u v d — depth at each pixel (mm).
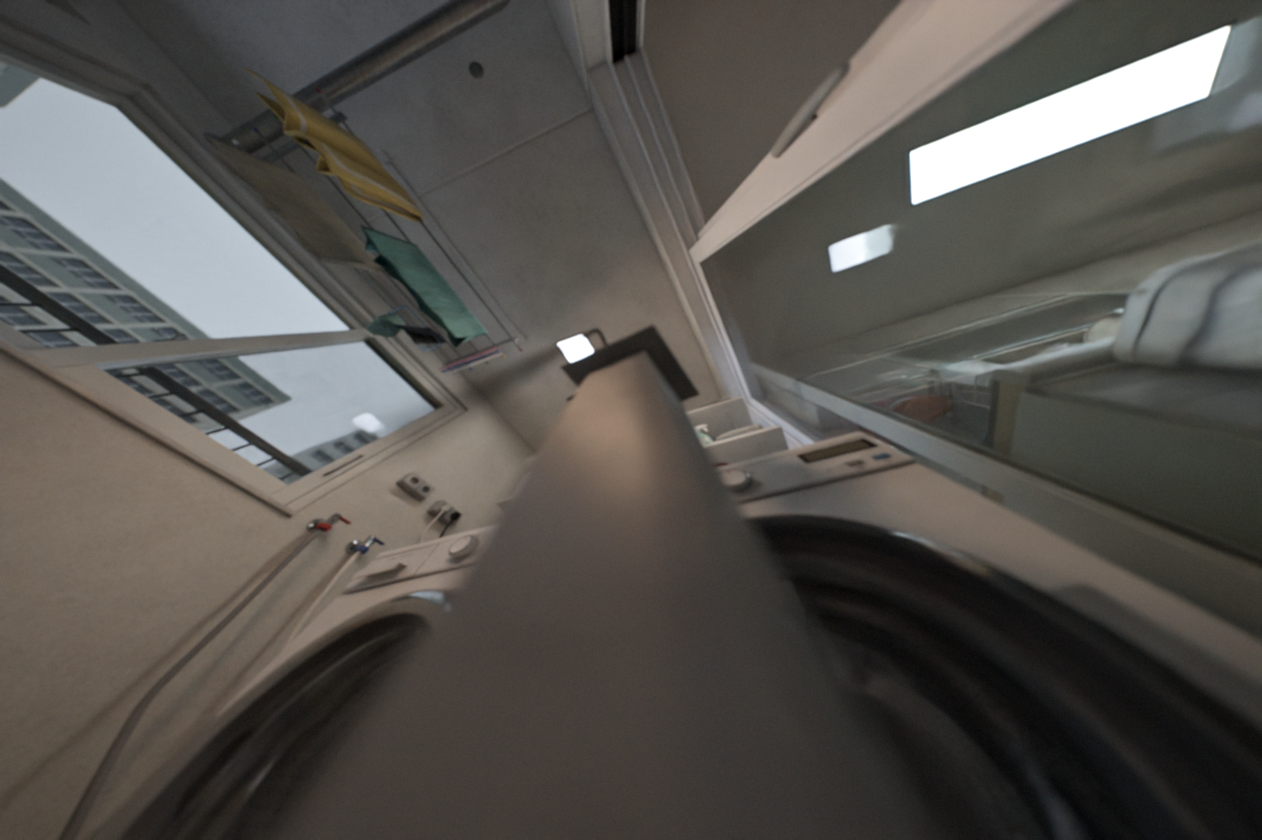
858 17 1204
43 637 531
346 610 589
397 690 70
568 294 1760
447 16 1091
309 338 1251
